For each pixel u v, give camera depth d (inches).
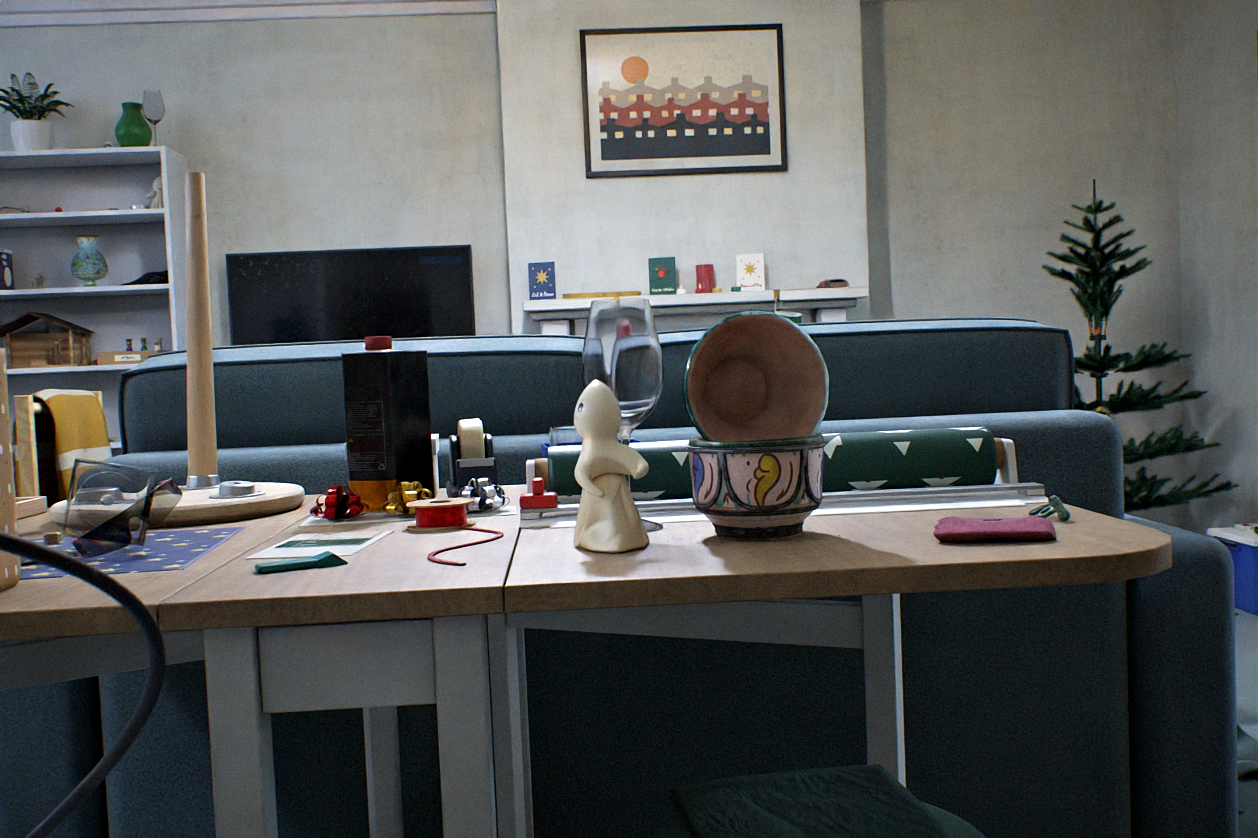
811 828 45.51
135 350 195.76
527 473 53.41
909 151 201.15
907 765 73.15
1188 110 199.15
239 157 195.92
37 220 186.98
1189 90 198.55
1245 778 98.97
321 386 75.92
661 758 72.40
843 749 72.91
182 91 194.97
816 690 72.65
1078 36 201.56
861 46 199.90
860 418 79.26
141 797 71.00
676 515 50.76
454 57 196.78
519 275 187.33
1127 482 188.50
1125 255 179.68
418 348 78.43
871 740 55.10
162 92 194.82
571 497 53.20
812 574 37.48
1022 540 41.50
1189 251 200.88
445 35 196.54
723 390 47.28
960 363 79.01
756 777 50.77
